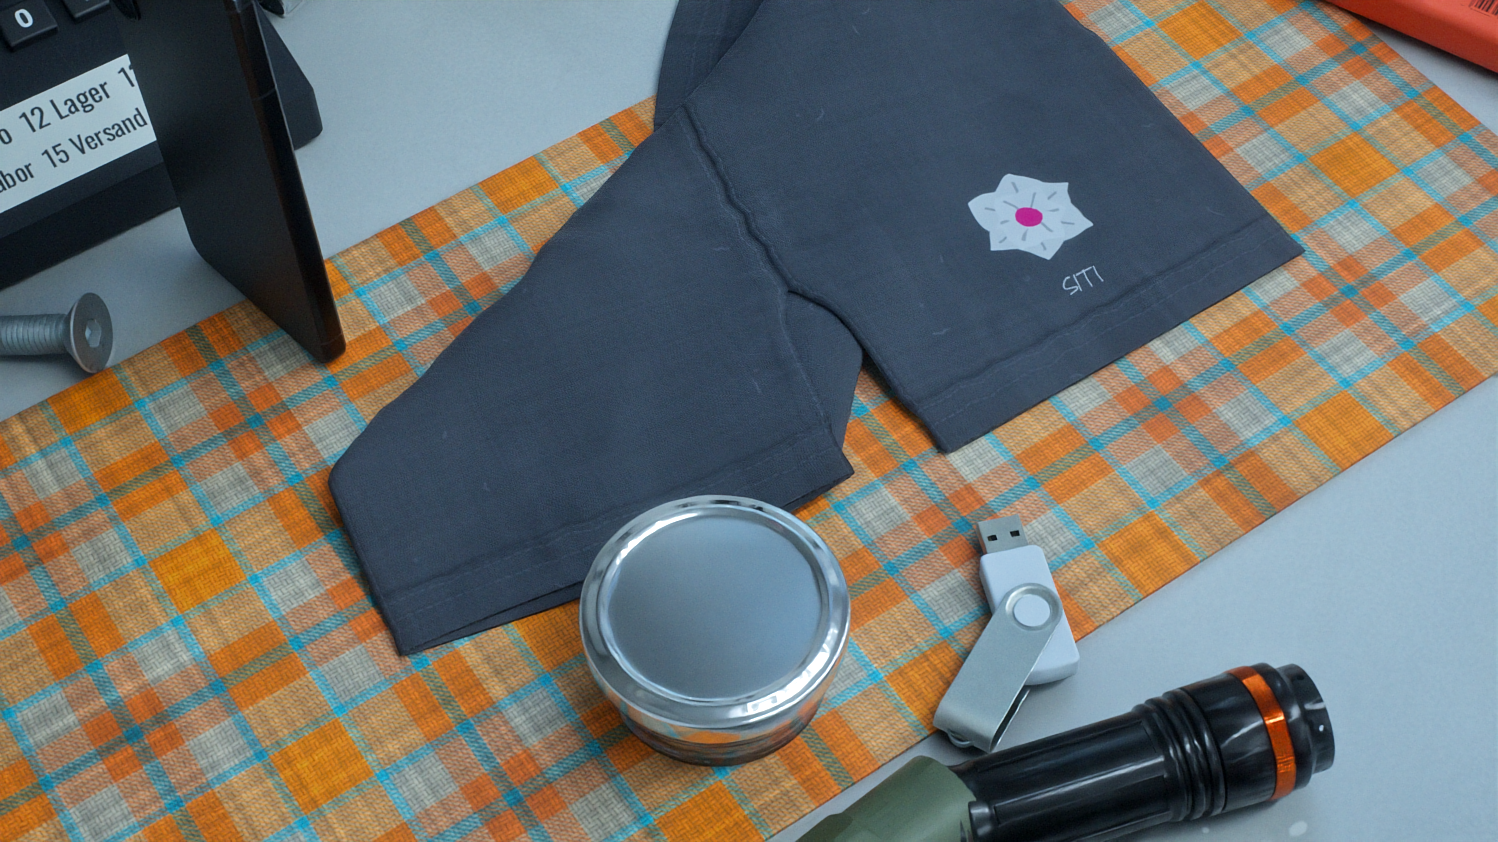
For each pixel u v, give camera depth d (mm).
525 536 610
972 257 665
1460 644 592
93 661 592
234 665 591
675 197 670
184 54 570
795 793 567
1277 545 611
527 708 582
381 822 564
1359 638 594
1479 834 560
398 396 633
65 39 679
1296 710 545
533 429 628
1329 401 636
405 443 622
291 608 601
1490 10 706
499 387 632
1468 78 713
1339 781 569
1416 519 615
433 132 705
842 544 611
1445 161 689
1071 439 630
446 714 582
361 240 680
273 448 632
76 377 651
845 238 659
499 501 617
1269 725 542
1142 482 621
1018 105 702
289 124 690
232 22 533
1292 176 686
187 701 585
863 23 700
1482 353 646
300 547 612
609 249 656
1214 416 634
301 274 610
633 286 652
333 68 722
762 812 564
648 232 662
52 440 635
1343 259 667
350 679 588
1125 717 549
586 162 694
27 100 669
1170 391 639
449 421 626
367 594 603
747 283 653
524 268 669
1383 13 717
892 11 706
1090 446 628
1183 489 619
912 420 635
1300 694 549
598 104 711
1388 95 706
